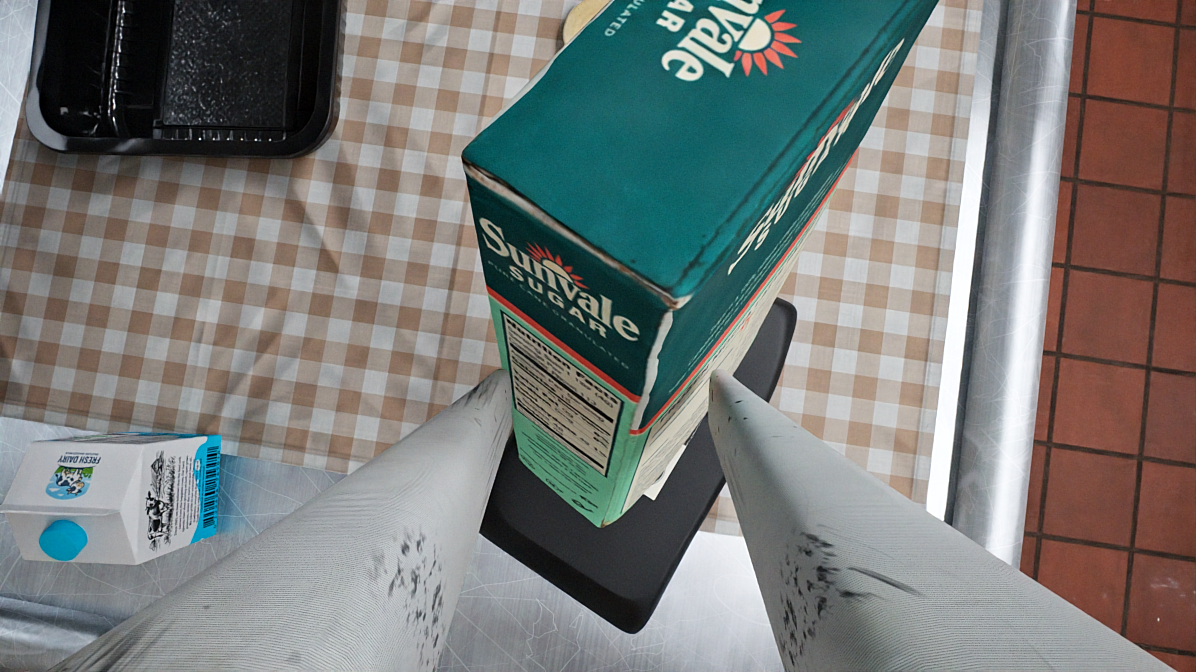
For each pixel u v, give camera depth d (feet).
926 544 0.296
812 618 0.287
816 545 0.309
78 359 1.643
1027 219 1.521
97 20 1.645
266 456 1.611
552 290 0.423
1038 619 0.244
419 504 0.344
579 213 0.360
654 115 0.381
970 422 1.534
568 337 0.465
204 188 1.668
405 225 1.646
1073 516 4.343
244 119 1.669
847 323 1.596
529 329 0.502
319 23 1.689
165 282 1.652
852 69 0.396
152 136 1.681
